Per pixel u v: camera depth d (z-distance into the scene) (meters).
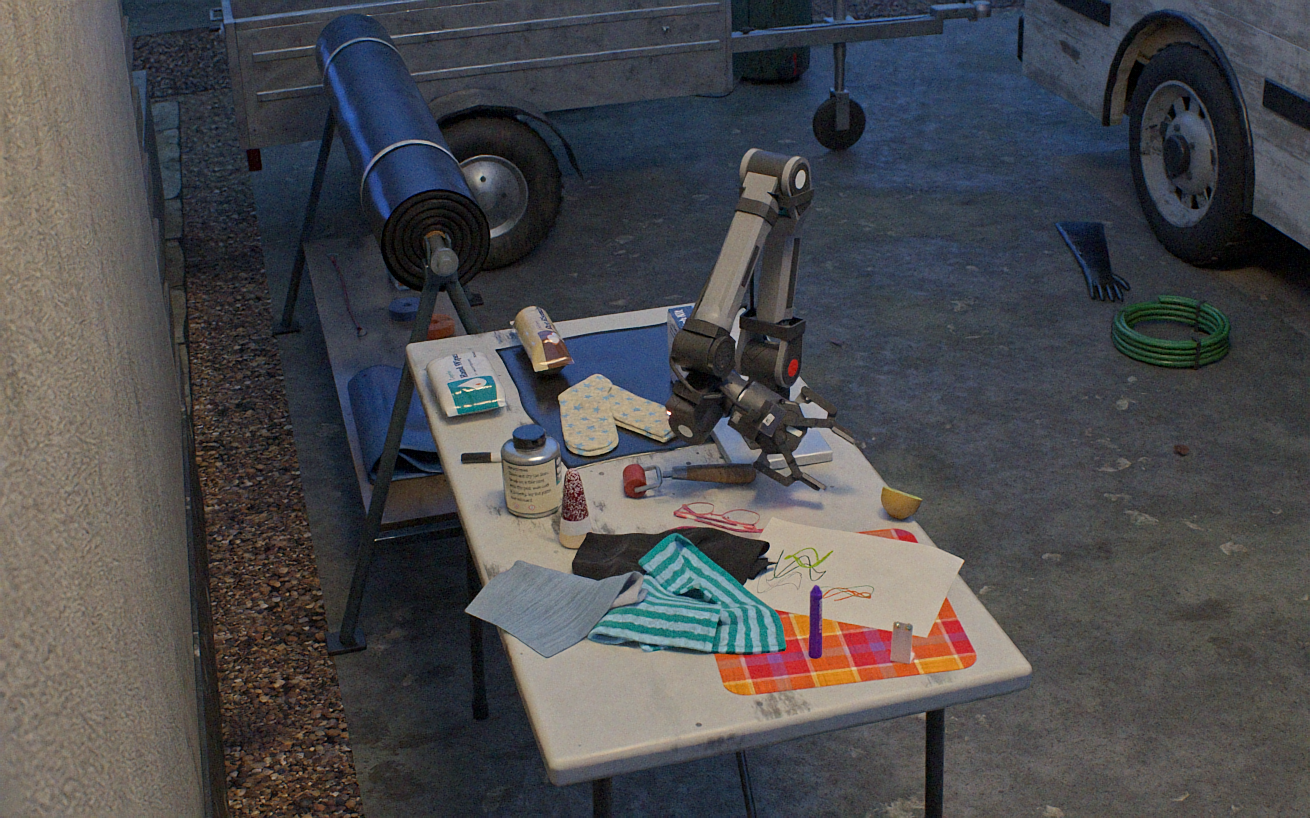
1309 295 4.894
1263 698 3.196
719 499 2.462
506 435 2.657
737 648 2.118
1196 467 4.005
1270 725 3.120
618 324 3.016
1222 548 3.681
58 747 1.261
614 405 2.696
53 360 1.614
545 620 2.196
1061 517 3.824
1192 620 3.441
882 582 2.251
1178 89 5.000
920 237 5.361
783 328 2.475
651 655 2.125
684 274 5.144
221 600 3.625
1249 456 4.044
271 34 4.840
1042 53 5.735
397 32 4.941
